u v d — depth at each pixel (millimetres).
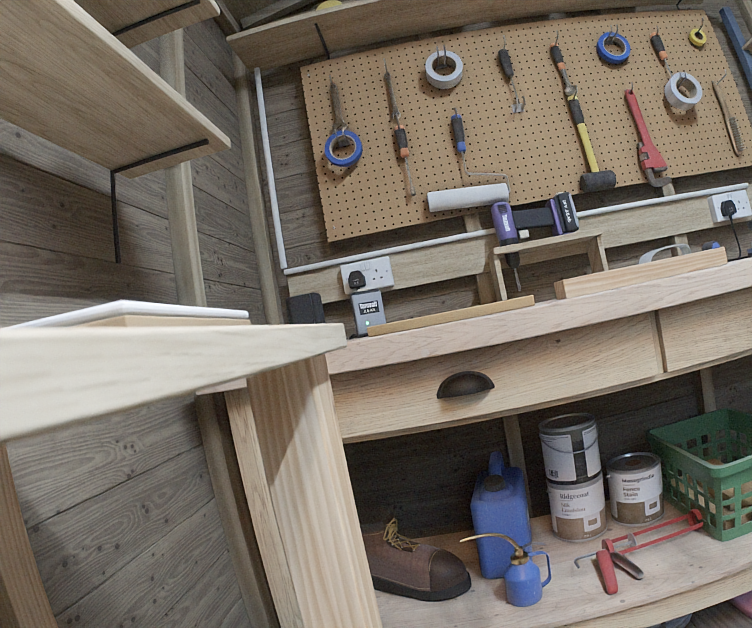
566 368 792
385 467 1413
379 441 1421
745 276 711
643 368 776
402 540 1041
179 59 996
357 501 1414
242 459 832
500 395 802
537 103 1373
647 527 1011
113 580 538
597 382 784
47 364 67
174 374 108
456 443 1395
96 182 708
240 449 834
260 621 862
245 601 868
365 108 1431
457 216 1444
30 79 406
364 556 309
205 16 742
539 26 1390
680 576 767
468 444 1391
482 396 805
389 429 819
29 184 547
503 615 822
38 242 555
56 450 514
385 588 1004
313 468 281
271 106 1540
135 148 638
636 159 1327
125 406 86
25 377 62
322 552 276
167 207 947
